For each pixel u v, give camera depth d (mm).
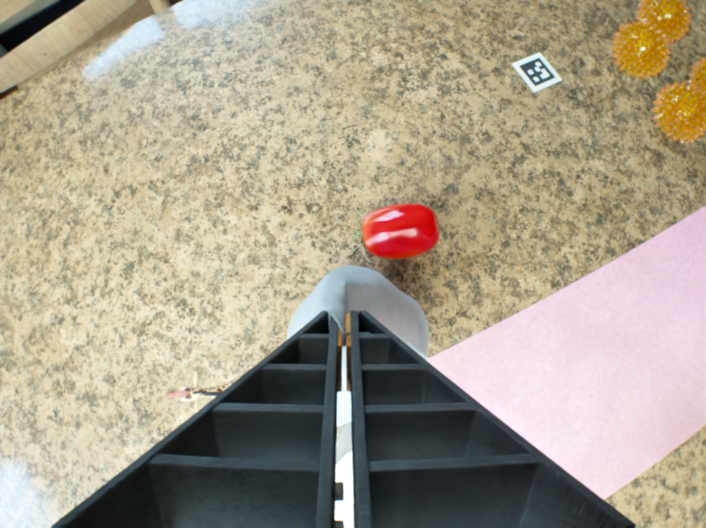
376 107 476
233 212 448
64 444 391
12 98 494
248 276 431
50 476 382
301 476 60
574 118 473
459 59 492
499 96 479
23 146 474
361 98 479
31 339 417
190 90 486
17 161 469
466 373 404
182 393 280
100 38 941
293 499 62
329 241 439
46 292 429
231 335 418
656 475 377
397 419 74
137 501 58
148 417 398
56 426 395
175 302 426
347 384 102
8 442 390
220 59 496
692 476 375
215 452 75
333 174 457
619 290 421
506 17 509
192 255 437
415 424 75
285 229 443
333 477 59
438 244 437
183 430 67
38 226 448
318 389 89
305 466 61
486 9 513
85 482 382
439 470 60
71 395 403
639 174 456
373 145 465
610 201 448
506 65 490
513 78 486
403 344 98
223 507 62
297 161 461
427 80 485
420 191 451
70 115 483
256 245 439
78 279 432
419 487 61
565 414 393
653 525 365
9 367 409
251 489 61
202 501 62
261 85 485
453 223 443
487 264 432
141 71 495
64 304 426
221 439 75
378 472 60
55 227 447
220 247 439
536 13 512
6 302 427
